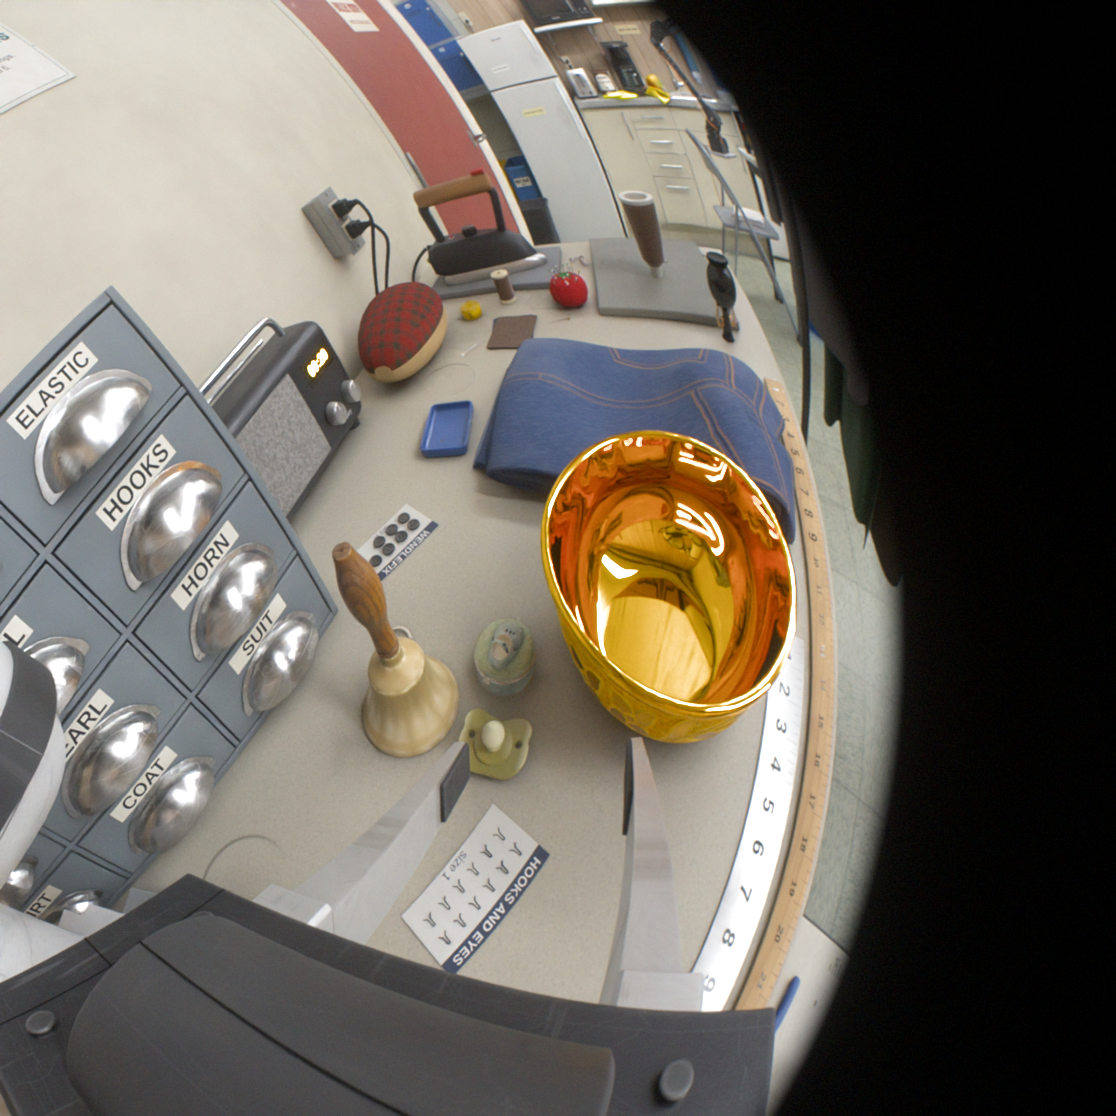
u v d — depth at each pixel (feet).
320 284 1.801
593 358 0.679
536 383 0.827
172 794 1.187
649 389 0.471
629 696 0.368
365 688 1.099
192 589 1.098
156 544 0.960
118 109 1.230
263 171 1.521
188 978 0.170
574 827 0.494
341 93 1.455
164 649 1.114
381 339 1.487
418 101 1.635
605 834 0.426
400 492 1.345
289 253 1.697
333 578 1.402
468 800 0.726
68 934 0.709
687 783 0.288
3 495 0.888
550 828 0.540
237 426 1.467
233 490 1.075
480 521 1.023
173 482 0.973
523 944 0.466
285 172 1.554
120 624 1.058
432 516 1.185
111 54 1.096
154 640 1.097
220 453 1.033
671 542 0.417
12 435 0.862
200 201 1.489
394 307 1.453
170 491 0.963
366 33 1.269
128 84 1.187
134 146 1.318
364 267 1.868
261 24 1.143
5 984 0.274
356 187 1.705
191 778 1.198
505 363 1.150
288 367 1.476
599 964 0.308
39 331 1.465
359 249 1.657
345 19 1.179
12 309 1.407
